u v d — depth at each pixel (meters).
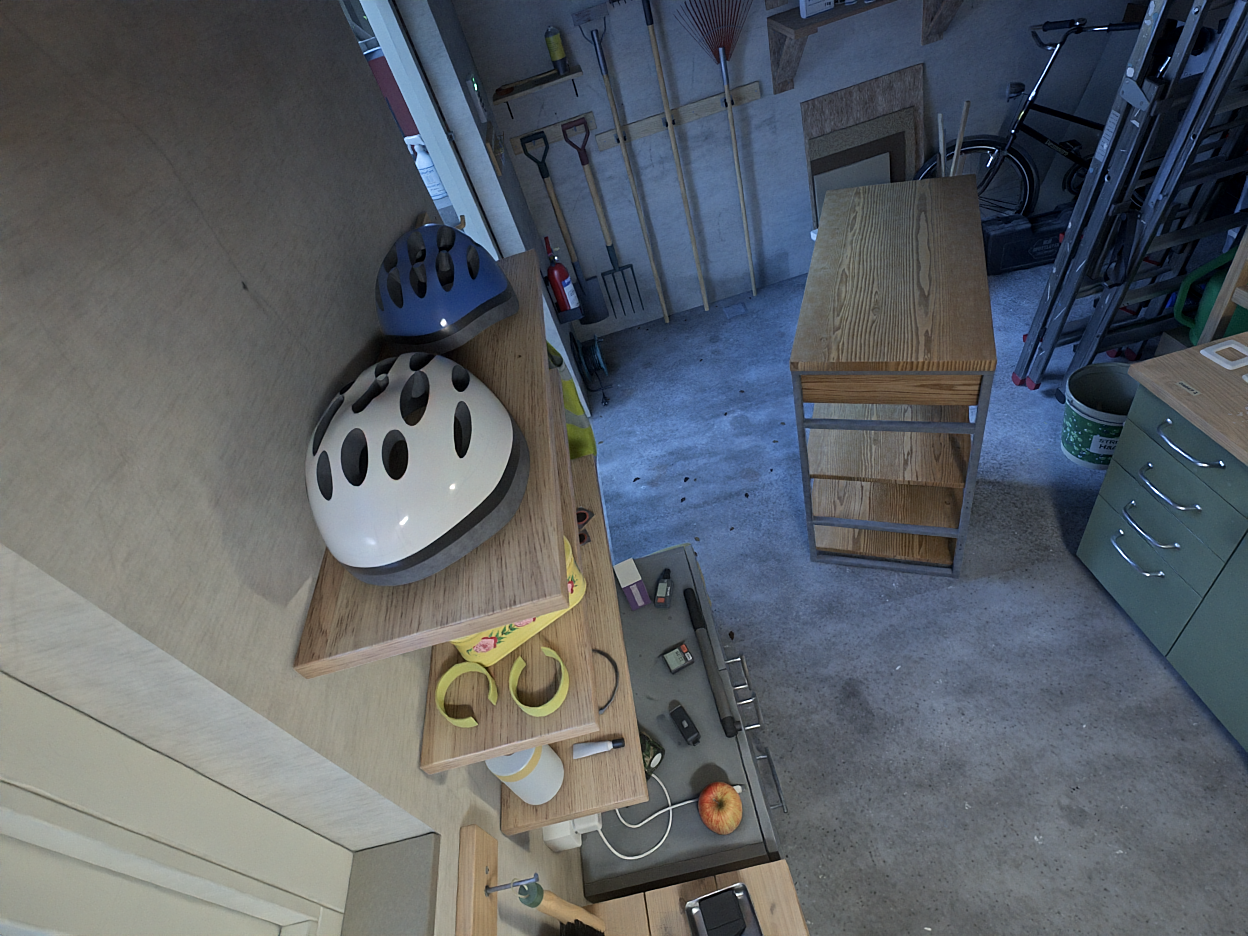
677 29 2.904
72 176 0.456
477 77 2.835
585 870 1.103
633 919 0.985
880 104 3.210
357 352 0.829
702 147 3.260
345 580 0.584
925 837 1.704
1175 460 1.526
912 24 3.017
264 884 0.558
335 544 0.505
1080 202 2.102
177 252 0.542
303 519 0.608
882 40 3.045
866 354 1.685
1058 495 2.323
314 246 0.797
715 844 1.080
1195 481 1.486
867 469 2.046
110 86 0.521
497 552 0.559
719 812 1.054
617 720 0.891
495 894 0.727
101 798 0.444
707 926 0.930
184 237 0.557
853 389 1.790
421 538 0.501
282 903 0.571
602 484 2.989
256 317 0.629
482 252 0.834
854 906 1.640
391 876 0.655
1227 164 1.898
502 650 0.741
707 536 2.610
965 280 1.797
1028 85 3.271
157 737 0.484
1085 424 2.246
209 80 0.670
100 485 0.406
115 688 0.436
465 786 0.775
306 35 0.975
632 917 0.987
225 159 0.656
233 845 0.539
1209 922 1.452
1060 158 3.495
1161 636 1.757
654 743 1.184
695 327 3.717
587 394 3.527
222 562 0.490
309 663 0.526
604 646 0.981
